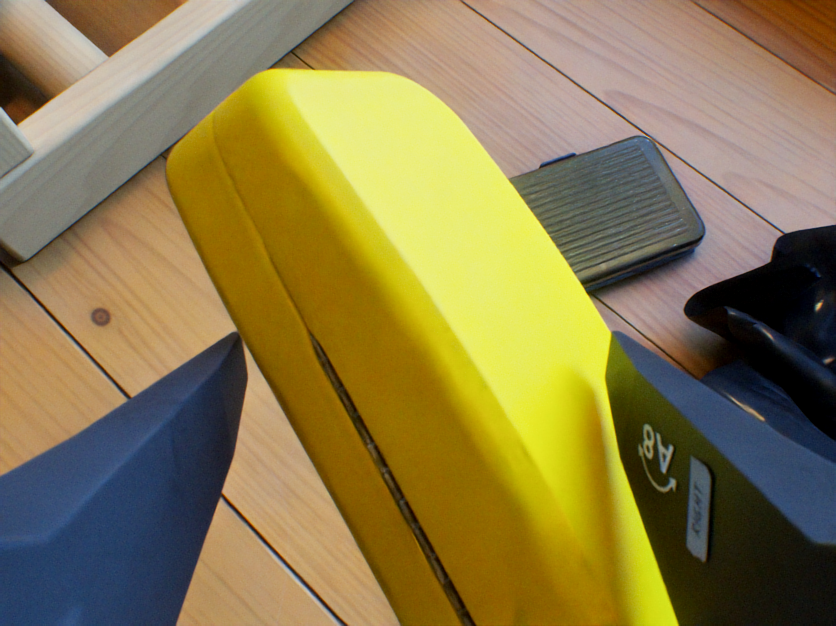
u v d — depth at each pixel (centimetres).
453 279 11.2
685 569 9.8
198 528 10.8
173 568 10.1
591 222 37.8
